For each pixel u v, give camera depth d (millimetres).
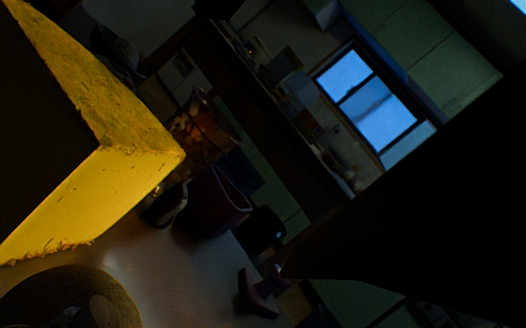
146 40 4771
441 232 50
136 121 334
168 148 349
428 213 52
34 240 306
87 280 230
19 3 300
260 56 4928
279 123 2393
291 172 2325
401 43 4515
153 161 341
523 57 4050
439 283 52
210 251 611
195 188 662
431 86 4355
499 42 4244
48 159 269
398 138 4752
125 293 239
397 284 61
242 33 5470
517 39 3921
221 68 2552
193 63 5020
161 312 416
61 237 337
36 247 319
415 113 4750
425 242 53
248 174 2446
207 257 589
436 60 4387
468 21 4499
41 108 272
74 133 267
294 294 3919
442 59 4373
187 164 558
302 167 2314
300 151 2332
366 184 4716
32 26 293
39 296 218
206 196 646
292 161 2334
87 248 388
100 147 265
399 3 4599
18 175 273
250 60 2579
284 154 2354
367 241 66
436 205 50
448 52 4369
